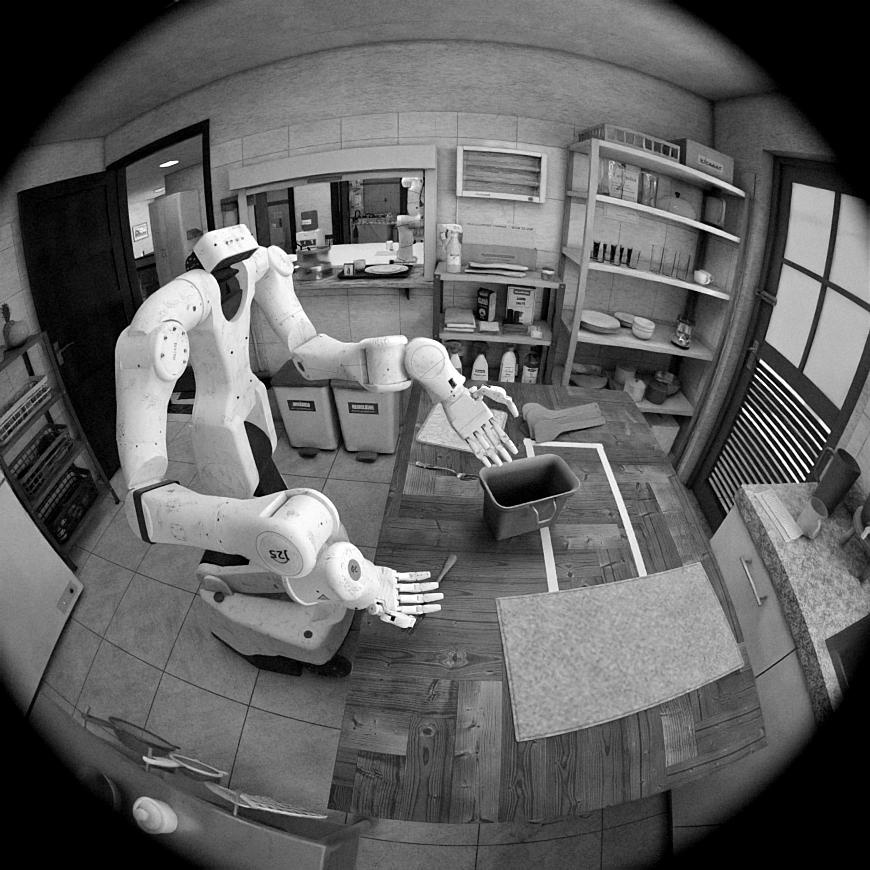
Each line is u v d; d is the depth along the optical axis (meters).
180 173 4.193
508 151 1.466
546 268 1.646
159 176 4.075
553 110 1.371
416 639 0.659
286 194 7.229
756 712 0.393
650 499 0.944
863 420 0.635
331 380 2.070
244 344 0.766
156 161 2.922
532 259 1.787
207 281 0.570
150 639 1.237
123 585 1.436
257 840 0.264
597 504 0.939
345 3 0.723
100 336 1.878
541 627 0.668
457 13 0.855
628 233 1.710
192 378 3.209
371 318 2.173
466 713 0.534
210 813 0.282
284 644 1.047
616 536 0.849
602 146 1.161
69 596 1.187
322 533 0.450
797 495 0.772
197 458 0.799
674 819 0.531
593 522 0.890
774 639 0.550
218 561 1.155
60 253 1.313
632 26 0.655
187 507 0.469
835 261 0.733
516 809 0.370
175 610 1.395
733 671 0.497
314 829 0.569
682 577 0.723
